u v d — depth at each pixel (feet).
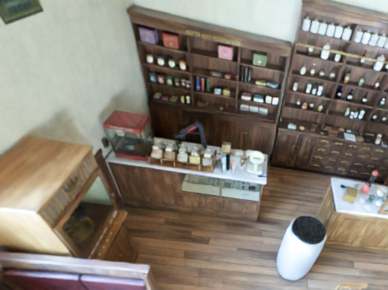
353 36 11.960
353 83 13.936
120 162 10.905
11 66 6.587
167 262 11.516
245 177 11.610
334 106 15.160
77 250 7.177
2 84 6.412
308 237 9.813
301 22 11.590
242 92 14.331
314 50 12.954
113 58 10.680
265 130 15.470
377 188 12.707
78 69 8.782
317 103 15.043
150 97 14.361
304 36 12.509
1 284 6.993
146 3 11.826
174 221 12.998
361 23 11.543
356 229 12.401
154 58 13.405
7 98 6.551
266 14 11.981
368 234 12.678
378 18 11.276
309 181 16.884
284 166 17.176
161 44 12.520
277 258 11.855
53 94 7.869
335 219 11.841
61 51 8.025
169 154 11.087
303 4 11.019
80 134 9.210
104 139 10.517
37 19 7.183
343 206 11.426
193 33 11.846
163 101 14.385
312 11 11.246
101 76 10.023
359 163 16.729
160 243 12.062
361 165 16.850
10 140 6.722
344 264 13.143
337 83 13.564
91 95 9.561
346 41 12.145
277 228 13.882
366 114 15.422
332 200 12.010
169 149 10.851
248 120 14.945
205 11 11.956
